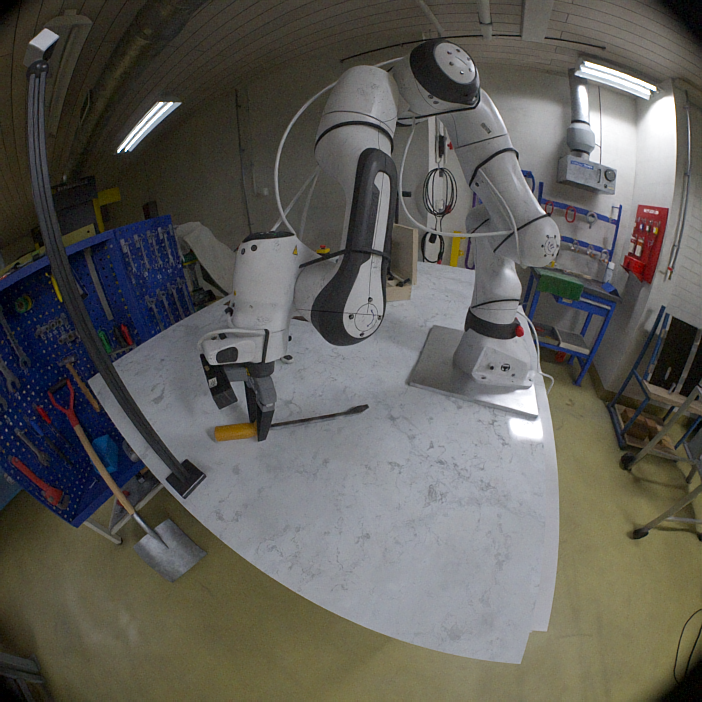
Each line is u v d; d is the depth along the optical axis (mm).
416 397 540
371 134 254
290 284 331
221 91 1562
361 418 501
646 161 691
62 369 751
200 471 385
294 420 482
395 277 1058
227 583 782
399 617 204
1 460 352
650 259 897
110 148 1869
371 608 219
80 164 1312
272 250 292
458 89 208
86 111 673
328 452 437
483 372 553
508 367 523
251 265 294
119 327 856
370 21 765
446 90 213
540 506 294
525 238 335
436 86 212
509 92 1147
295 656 531
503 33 605
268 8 576
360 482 384
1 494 606
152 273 923
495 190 325
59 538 700
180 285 1117
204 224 2842
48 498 505
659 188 646
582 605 448
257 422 430
